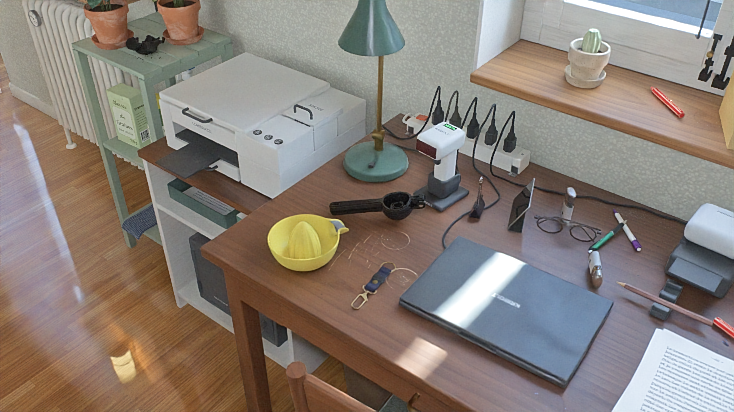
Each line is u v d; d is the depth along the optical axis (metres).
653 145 1.417
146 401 1.939
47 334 2.141
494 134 1.574
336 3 1.775
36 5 2.497
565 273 1.297
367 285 1.255
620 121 1.408
